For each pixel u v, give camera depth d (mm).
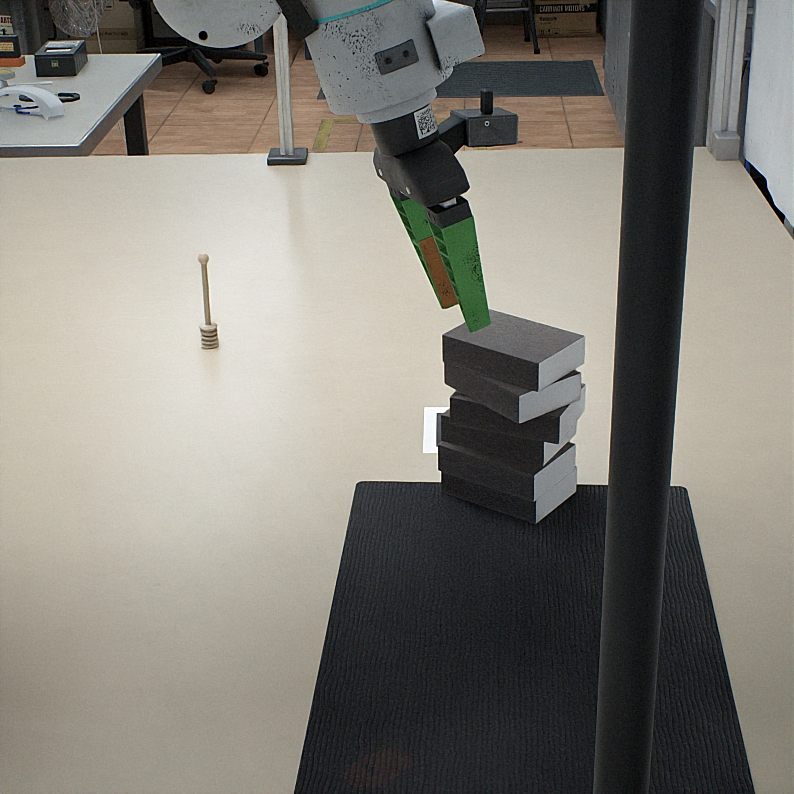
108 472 1333
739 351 1547
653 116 359
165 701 1021
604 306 1672
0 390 1502
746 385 1470
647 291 379
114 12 6470
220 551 1203
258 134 5454
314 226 1957
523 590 1135
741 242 1859
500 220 1961
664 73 354
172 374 1528
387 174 1107
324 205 2039
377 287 1745
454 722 989
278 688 1032
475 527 1224
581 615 1102
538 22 6872
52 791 939
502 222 1953
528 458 1216
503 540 1204
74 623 1112
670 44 350
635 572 418
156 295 1738
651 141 362
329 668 1048
